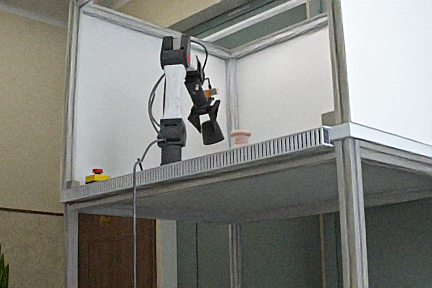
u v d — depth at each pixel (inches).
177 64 76.95
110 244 155.69
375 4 60.32
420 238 94.75
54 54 180.20
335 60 54.88
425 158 63.05
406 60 62.86
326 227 107.92
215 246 136.06
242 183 75.52
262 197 88.42
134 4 166.88
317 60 103.94
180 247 144.06
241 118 114.97
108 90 96.95
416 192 84.73
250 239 128.92
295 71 107.15
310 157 55.67
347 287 50.46
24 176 165.23
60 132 176.77
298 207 99.25
